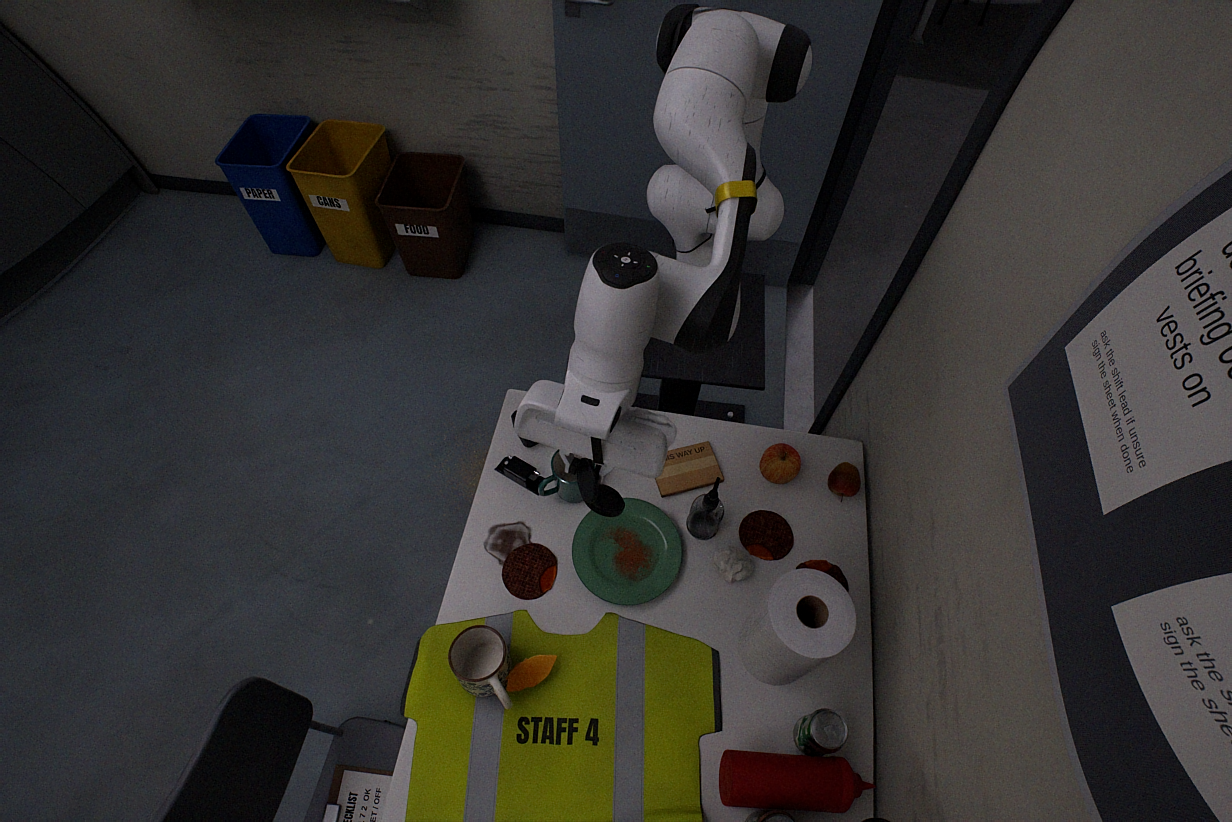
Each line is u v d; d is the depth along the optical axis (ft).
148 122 8.014
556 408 2.508
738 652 3.500
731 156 2.401
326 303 7.837
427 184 7.969
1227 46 1.849
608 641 3.499
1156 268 1.739
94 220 8.257
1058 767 1.927
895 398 3.872
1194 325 1.599
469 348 7.535
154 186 8.804
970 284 3.057
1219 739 1.462
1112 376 1.846
